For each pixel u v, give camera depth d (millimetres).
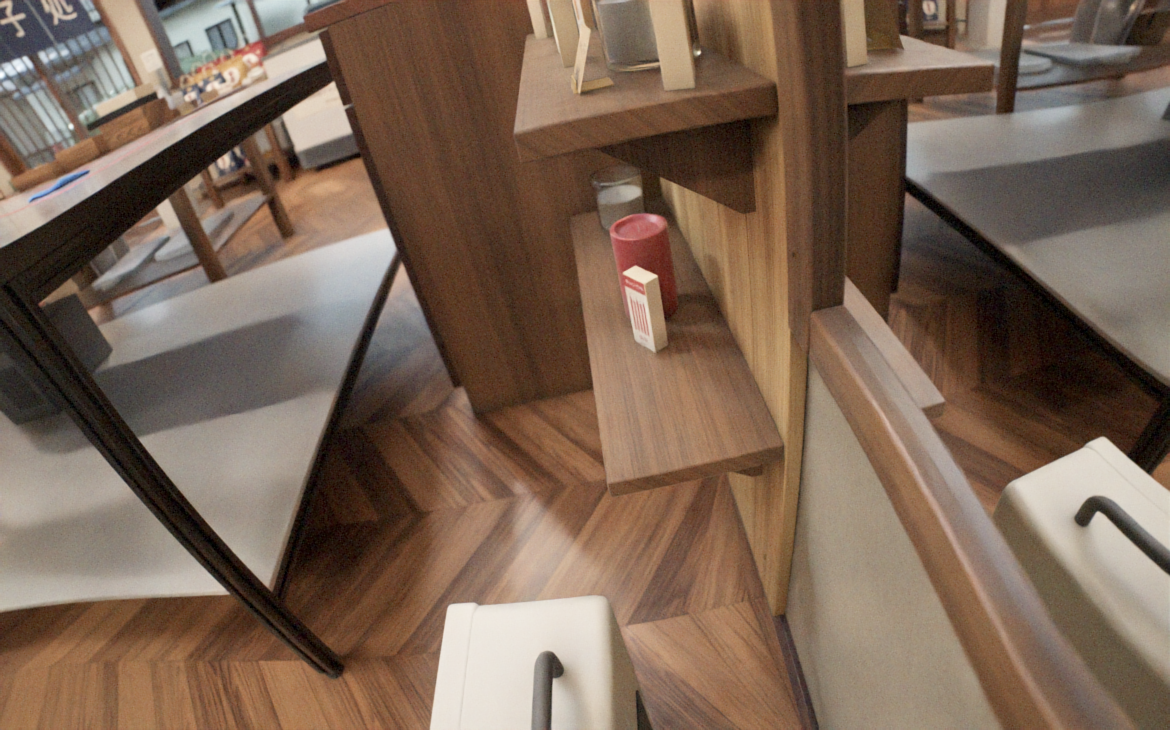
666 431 569
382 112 895
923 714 300
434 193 989
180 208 1821
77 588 767
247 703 803
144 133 1708
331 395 1056
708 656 758
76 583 776
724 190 446
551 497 1057
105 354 1513
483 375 1229
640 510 992
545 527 1006
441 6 804
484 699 403
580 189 1006
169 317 1620
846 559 440
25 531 916
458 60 858
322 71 1182
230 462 958
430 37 831
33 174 1726
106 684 858
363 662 848
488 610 469
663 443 558
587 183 1000
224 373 1228
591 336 722
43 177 1737
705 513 957
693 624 803
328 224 2624
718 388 601
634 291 639
